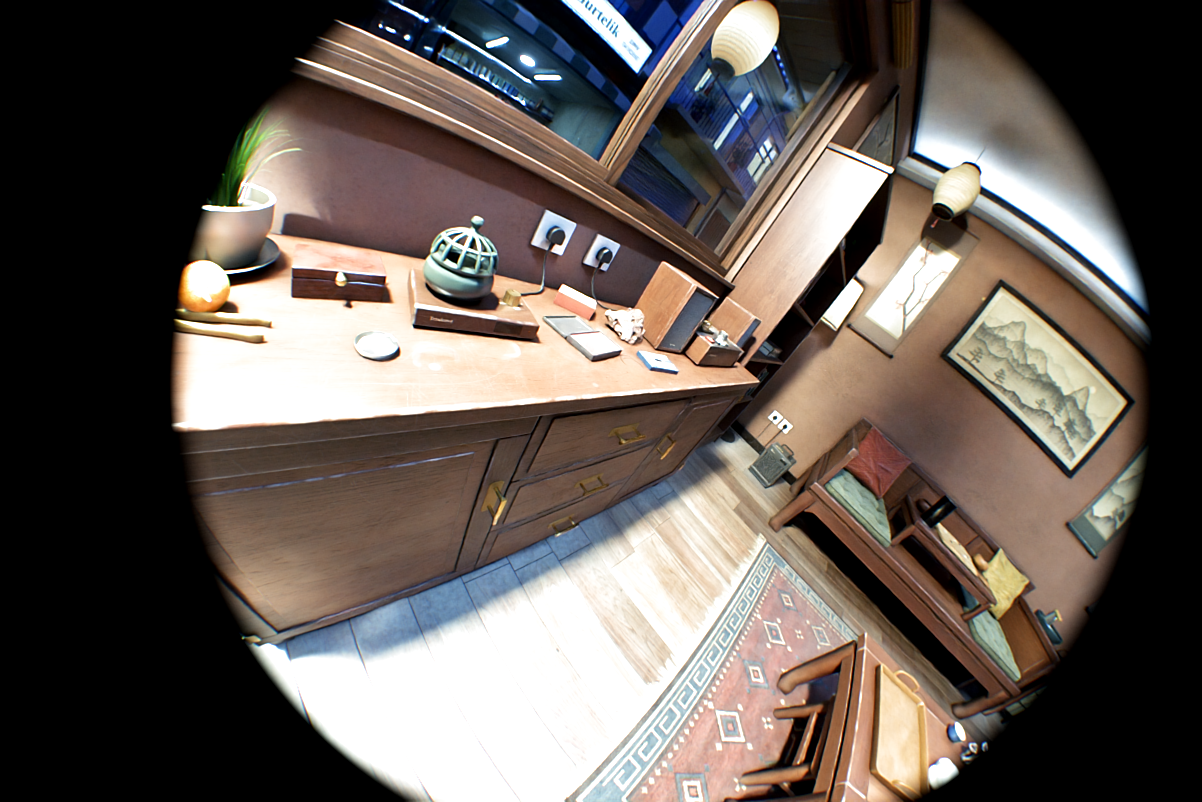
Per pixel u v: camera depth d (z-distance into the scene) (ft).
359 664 1.340
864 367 6.761
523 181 1.741
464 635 1.972
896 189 6.016
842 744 1.522
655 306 2.644
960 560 4.119
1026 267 4.511
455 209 1.581
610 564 3.350
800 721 2.575
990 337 5.089
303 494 0.748
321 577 1.010
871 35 2.451
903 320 6.174
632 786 1.539
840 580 5.435
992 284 5.002
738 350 3.515
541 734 1.643
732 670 2.879
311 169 0.912
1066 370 4.102
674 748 1.935
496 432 1.273
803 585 4.744
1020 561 4.503
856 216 3.420
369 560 1.211
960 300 5.446
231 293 0.608
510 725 1.596
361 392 0.766
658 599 3.279
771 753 2.145
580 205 2.138
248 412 0.479
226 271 0.610
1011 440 4.856
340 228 1.187
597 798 1.373
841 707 1.891
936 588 4.345
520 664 2.026
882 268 6.402
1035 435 4.493
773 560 4.919
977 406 5.312
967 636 3.465
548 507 2.302
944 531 4.757
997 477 5.005
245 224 0.592
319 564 0.962
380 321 1.030
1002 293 4.872
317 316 0.832
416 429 0.898
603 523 3.786
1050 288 4.231
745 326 3.707
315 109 0.760
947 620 3.715
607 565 3.319
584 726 1.838
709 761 1.919
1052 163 2.877
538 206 1.933
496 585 2.470
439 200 1.481
